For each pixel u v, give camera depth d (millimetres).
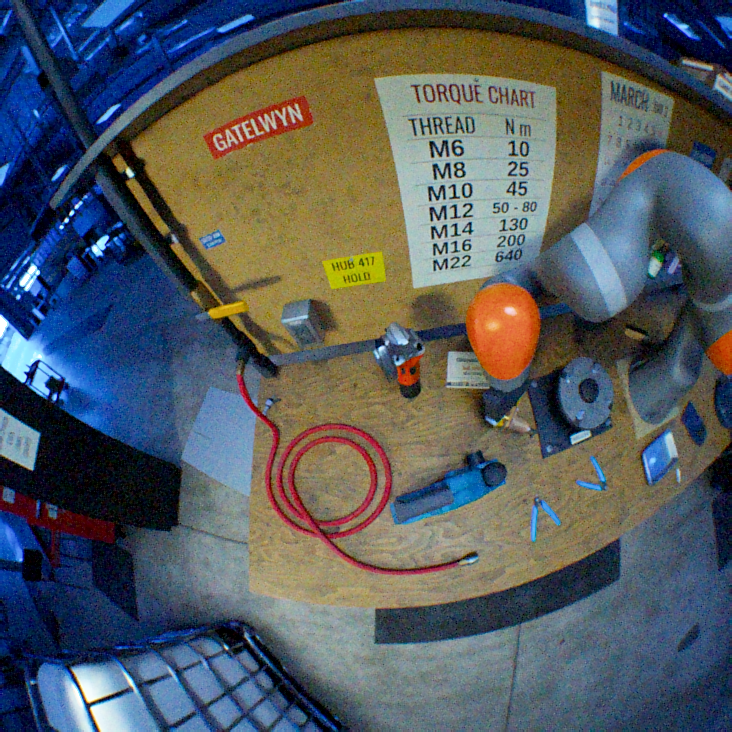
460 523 464
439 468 565
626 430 389
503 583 319
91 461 912
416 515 398
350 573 453
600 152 240
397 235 463
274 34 121
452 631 609
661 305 489
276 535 553
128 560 1144
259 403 812
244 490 1462
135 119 164
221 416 1840
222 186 373
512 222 417
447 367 712
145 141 275
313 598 419
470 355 658
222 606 925
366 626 765
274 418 769
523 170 327
